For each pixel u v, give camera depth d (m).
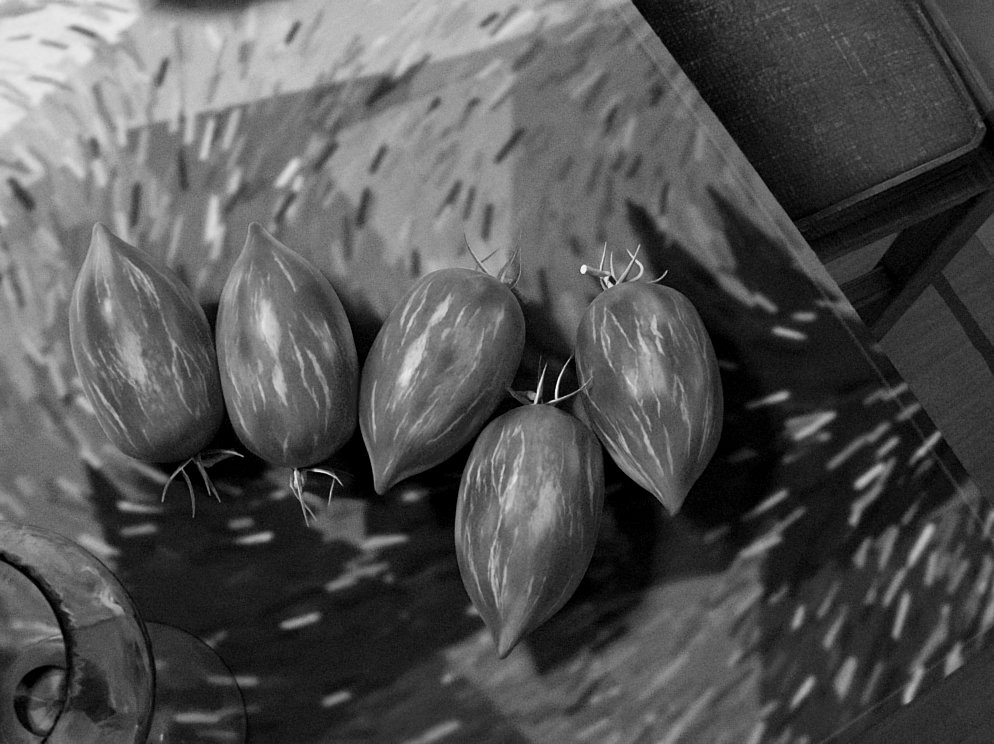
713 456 0.621
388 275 0.636
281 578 0.602
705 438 0.578
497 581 0.563
